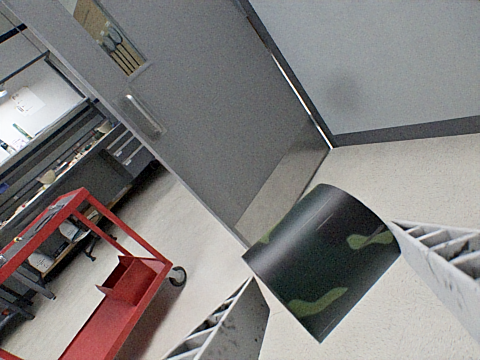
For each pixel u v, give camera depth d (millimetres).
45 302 3251
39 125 3697
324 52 1568
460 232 85
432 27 1208
